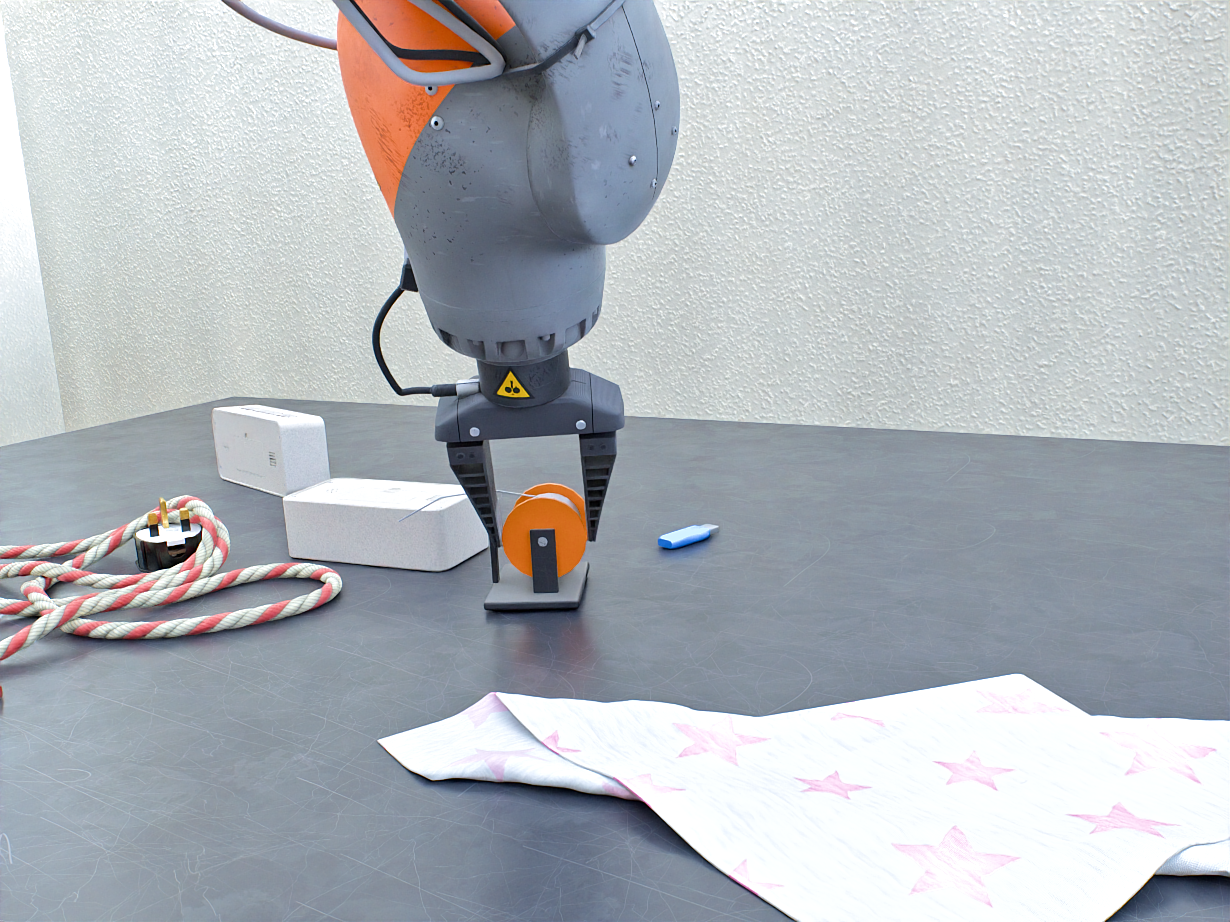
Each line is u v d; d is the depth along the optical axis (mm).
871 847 432
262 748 549
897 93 1270
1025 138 1220
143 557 837
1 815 498
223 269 1797
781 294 1383
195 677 640
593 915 407
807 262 1359
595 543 858
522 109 508
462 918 409
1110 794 463
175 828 480
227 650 679
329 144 1649
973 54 1226
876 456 1096
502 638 676
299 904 422
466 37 501
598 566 802
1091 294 1223
